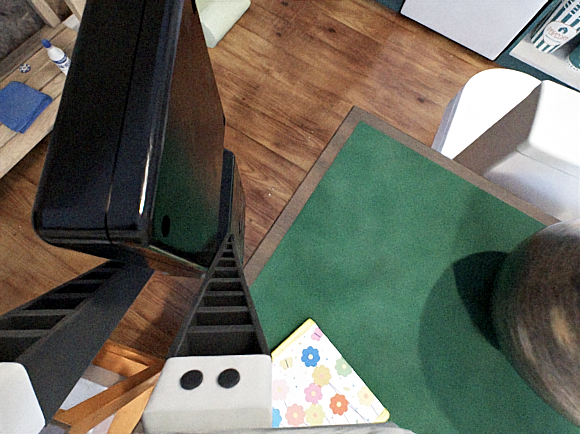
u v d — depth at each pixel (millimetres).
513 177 483
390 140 471
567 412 275
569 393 263
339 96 1383
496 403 370
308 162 1271
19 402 59
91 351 82
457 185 456
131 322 1041
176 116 66
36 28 1163
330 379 358
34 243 1097
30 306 79
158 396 53
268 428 54
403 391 367
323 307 390
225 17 1349
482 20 1335
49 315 75
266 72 1395
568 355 257
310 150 1289
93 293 85
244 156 1259
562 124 415
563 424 368
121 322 1039
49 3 1156
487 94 860
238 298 87
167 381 56
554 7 1278
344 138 469
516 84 879
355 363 372
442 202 446
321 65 1429
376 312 392
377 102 1387
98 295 85
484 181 463
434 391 369
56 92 1063
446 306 401
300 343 368
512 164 459
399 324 390
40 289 1053
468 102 847
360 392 357
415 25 1547
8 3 1051
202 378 56
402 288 404
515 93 868
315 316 386
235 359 62
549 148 406
